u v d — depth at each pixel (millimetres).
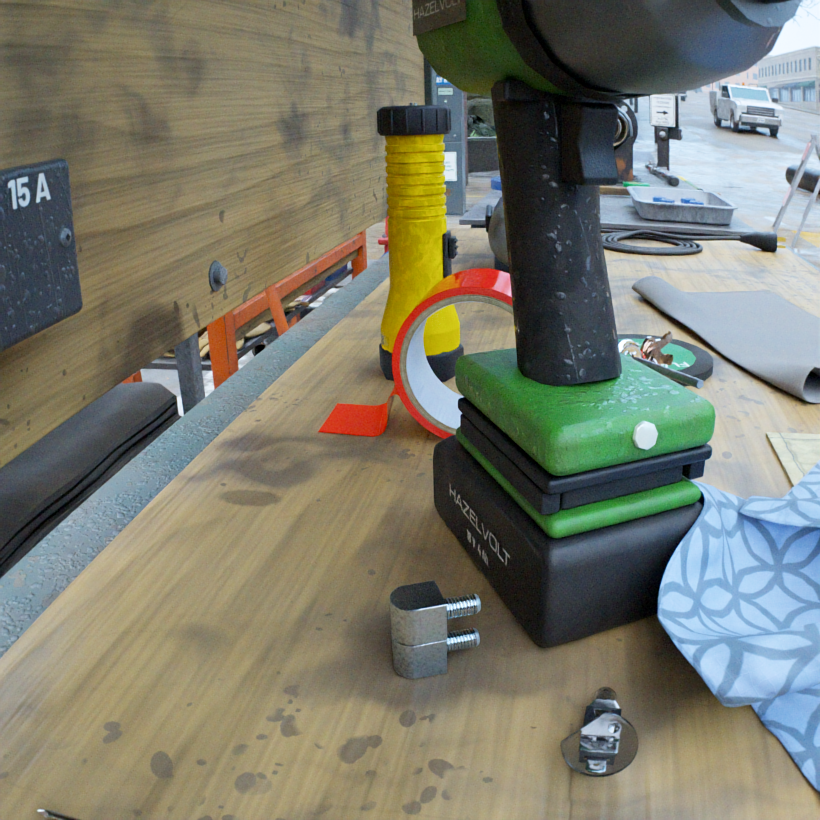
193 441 472
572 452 250
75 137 325
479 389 301
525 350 294
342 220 762
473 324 693
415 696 256
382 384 553
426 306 426
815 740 213
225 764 223
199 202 463
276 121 573
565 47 211
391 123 492
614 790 209
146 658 272
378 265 971
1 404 291
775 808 191
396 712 249
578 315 282
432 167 507
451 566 334
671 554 277
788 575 302
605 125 252
